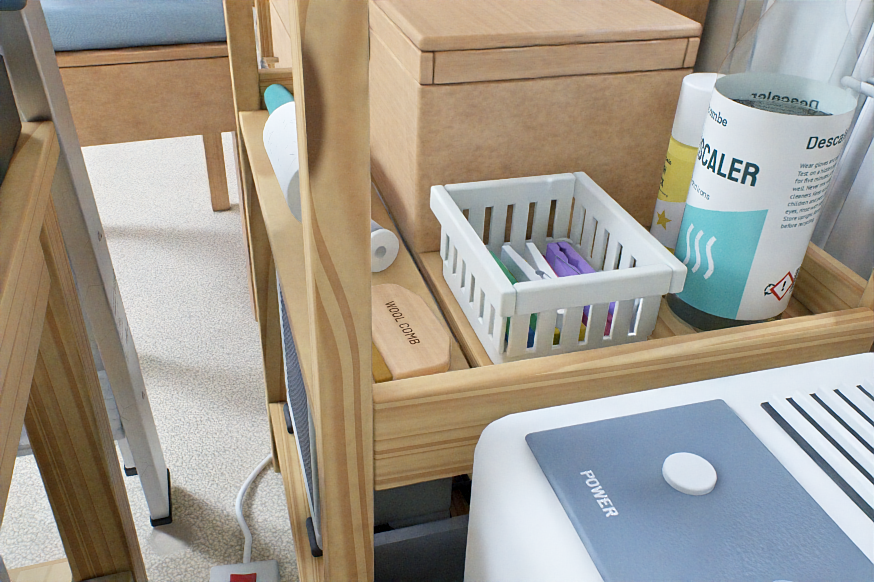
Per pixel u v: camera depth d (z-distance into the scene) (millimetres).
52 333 501
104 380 730
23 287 360
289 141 509
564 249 451
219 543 836
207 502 882
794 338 377
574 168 483
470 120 446
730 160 372
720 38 901
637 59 456
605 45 445
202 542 836
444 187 442
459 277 425
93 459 563
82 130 938
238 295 1233
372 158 570
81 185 552
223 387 1047
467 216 480
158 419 992
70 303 510
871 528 266
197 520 860
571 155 478
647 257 393
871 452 295
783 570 246
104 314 616
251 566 759
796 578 243
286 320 716
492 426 308
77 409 537
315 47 236
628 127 479
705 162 387
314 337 297
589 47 443
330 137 252
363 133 255
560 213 467
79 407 536
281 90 647
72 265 574
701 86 429
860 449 289
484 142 456
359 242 276
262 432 978
